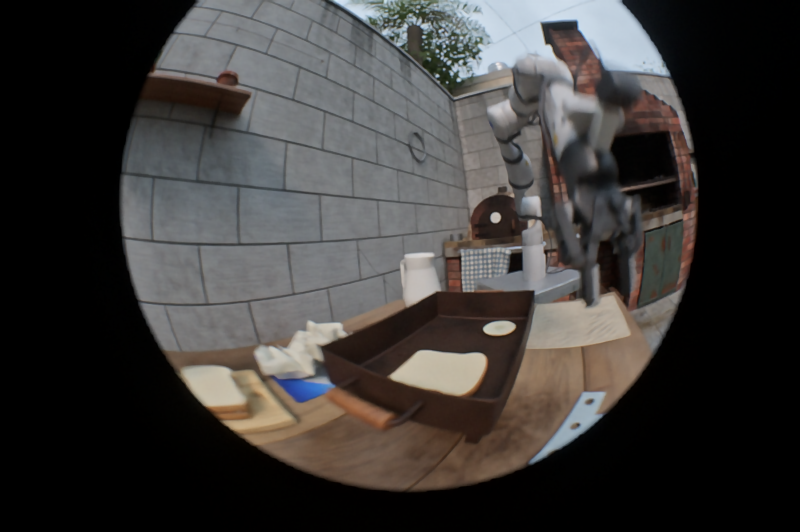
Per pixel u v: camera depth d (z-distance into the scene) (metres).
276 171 0.857
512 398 0.187
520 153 0.643
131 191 0.228
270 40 0.781
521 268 2.269
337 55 1.203
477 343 0.319
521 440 0.094
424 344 0.344
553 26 1.711
